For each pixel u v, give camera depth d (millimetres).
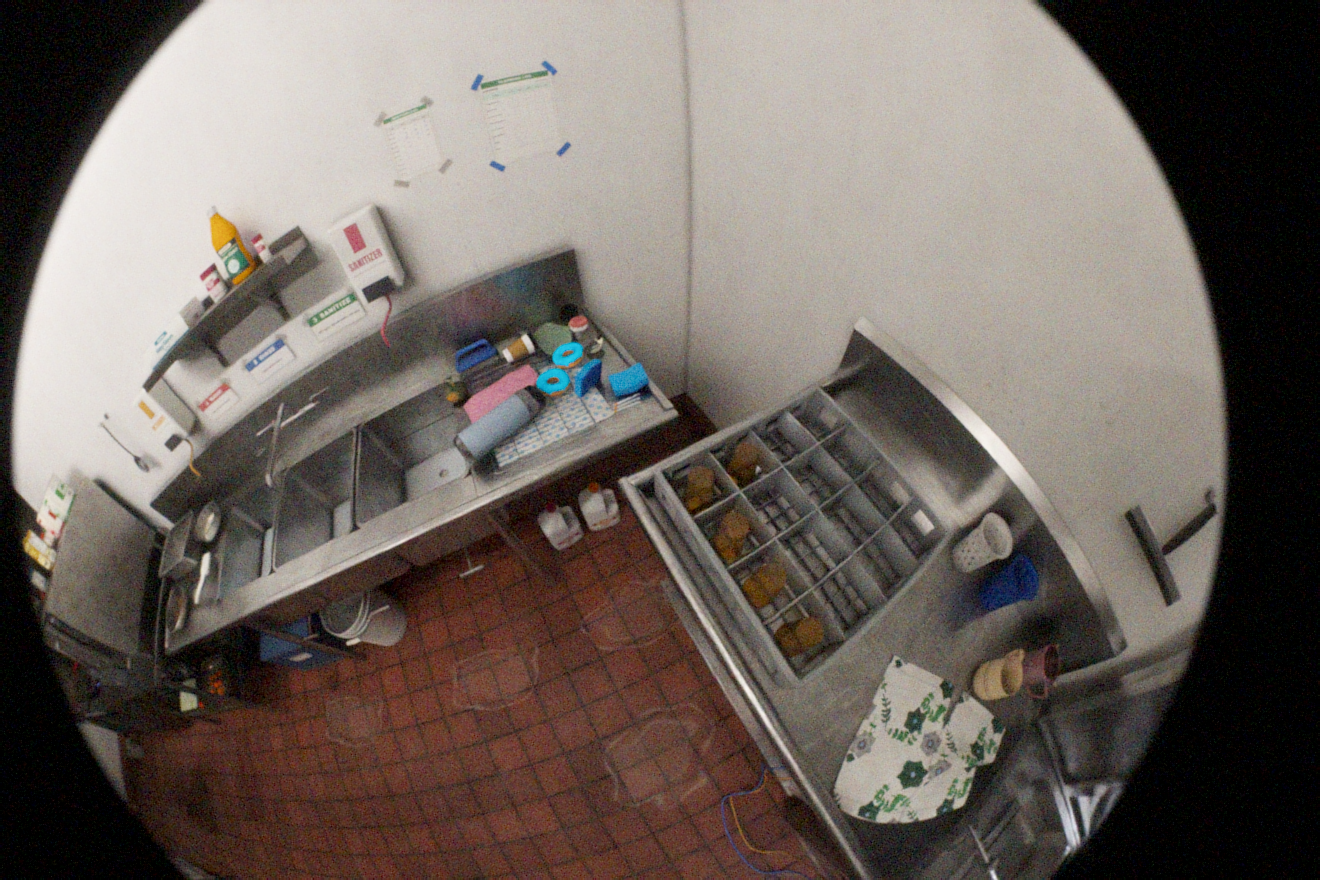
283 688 1170
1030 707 309
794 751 411
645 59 682
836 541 615
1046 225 226
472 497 830
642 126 870
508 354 1088
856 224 633
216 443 782
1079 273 202
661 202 1119
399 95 516
